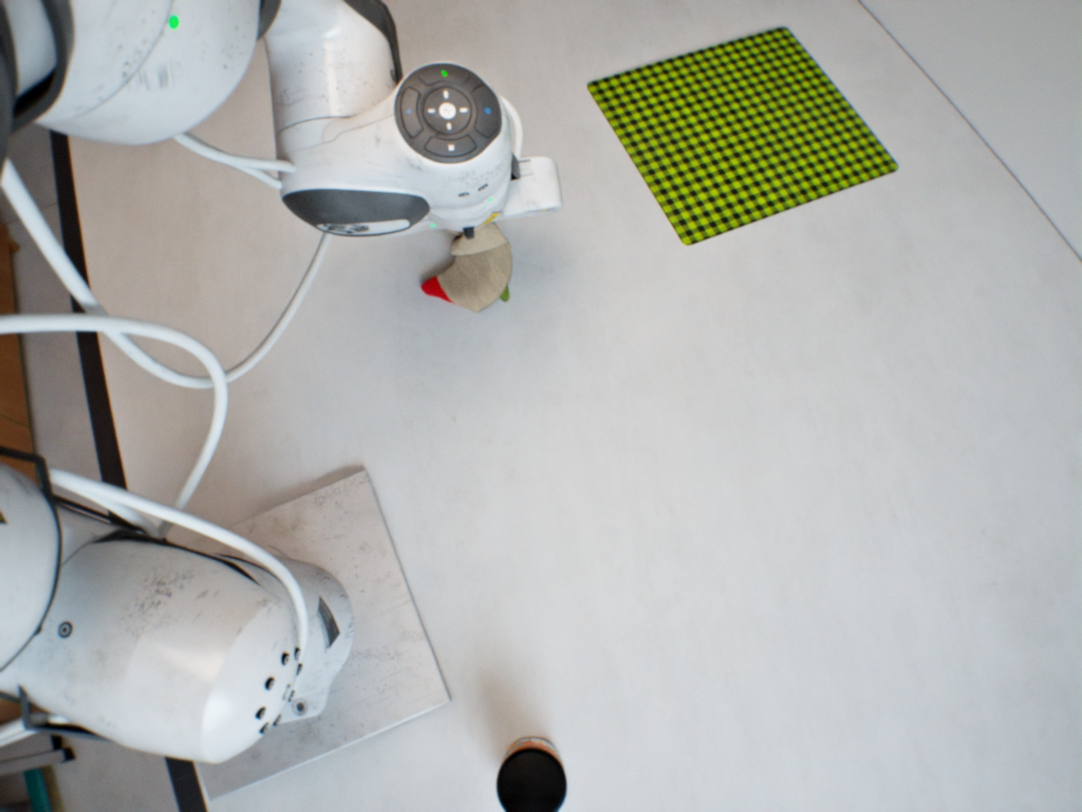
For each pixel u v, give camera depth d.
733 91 0.949
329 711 0.646
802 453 0.753
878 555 0.709
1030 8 0.768
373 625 0.676
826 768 0.633
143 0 0.210
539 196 0.618
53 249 0.242
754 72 0.963
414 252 0.854
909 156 0.911
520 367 0.794
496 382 0.788
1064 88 0.773
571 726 0.652
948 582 0.697
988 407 0.771
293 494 0.740
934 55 0.942
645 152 0.907
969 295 0.827
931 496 0.732
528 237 0.861
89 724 0.314
